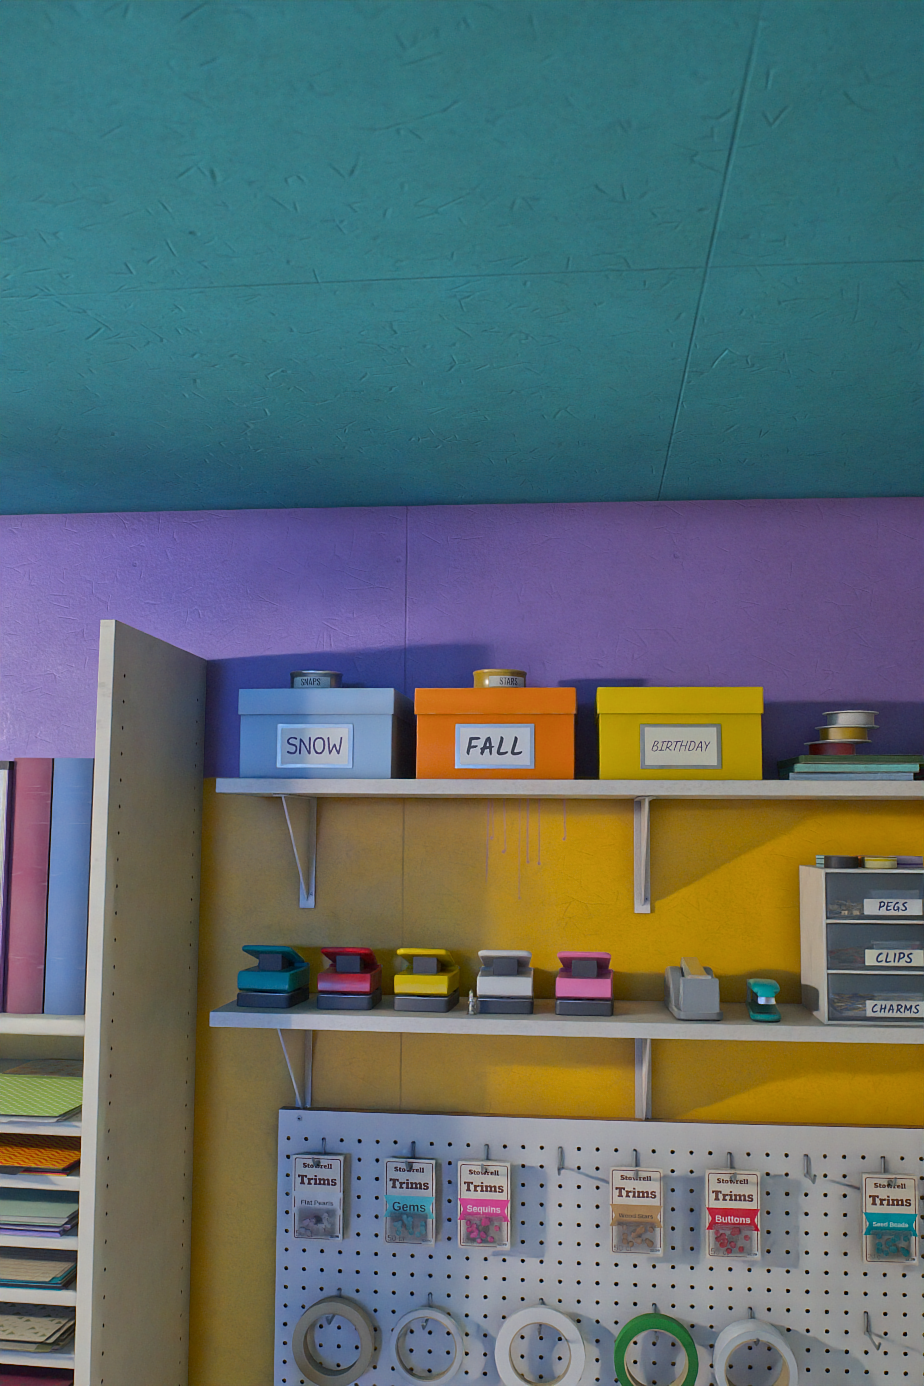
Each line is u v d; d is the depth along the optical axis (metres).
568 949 1.722
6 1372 1.436
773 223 0.957
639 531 1.777
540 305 1.115
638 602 1.766
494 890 1.742
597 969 1.610
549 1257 1.653
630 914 1.718
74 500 1.800
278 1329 1.681
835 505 1.750
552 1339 1.641
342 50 0.746
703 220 0.954
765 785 1.520
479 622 1.788
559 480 1.679
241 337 1.194
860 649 1.724
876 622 1.726
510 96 0.793
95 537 1.867
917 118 0.810
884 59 0.748
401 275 1.057
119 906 1.477
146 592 1.848
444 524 1.810
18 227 0.972
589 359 1.243
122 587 1.853
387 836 1.767
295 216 0.954
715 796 1.578
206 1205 1.737
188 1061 1.728
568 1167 1.664
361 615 1.808
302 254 1.018
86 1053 1.414
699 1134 1.650
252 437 1.503
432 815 1.764
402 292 1.090
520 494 1.751
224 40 0.737
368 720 1.596
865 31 0.721
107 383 1.320
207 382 1.316
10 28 0.725
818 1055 1.669
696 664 1.747
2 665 1.861
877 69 0.758
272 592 1.827
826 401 1.357
